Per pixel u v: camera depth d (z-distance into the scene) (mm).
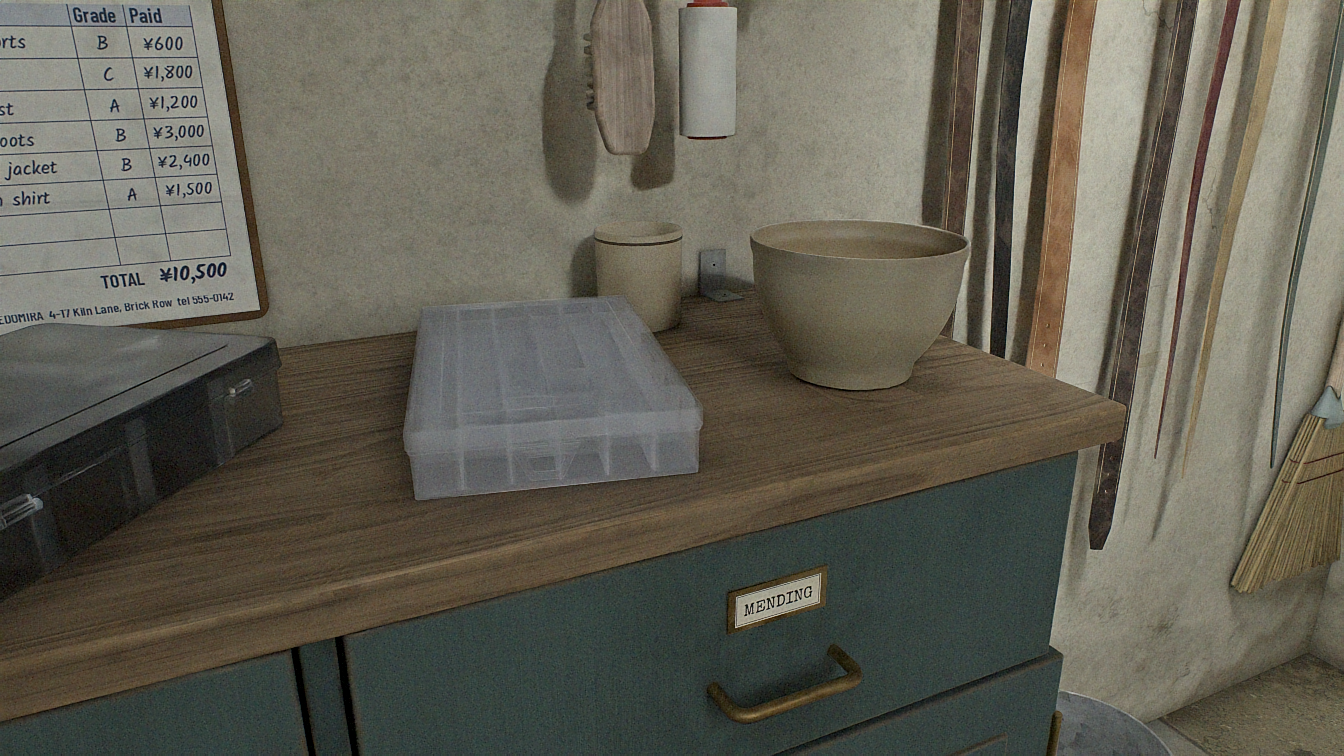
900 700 660
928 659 660
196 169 730
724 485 542
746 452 586
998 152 1035
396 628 469
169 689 427
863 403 666
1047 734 755
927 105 1028
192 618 417
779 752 632
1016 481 644
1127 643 1526
